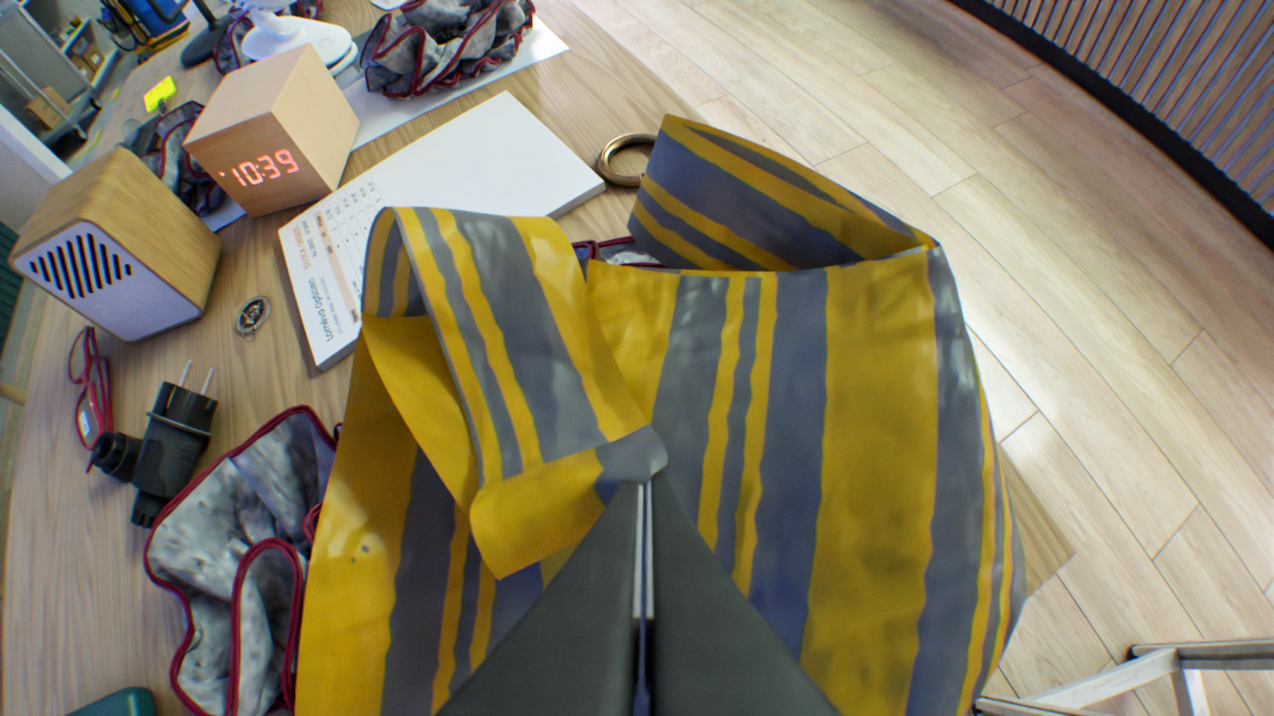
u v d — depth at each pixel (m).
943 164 1.299
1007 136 1.332
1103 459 0.886
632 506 0.128
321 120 0.356
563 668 0.072
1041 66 1.487
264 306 0.331
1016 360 1.016
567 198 0.327
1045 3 1.331
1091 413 0.934
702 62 1.616
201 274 0.332
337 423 0.264
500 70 0.425
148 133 0.491
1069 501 0.863
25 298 1.602
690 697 0.067
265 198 0.364
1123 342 0.994
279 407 0.290
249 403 0.295
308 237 0.347
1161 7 1.006
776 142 1.395
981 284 1.113
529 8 0.451
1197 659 0.551
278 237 0.365
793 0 1.778
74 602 0.239
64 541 0.261
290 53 0.335
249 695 0.172
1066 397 0.960
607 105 0.381
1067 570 0.805
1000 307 1.079
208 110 0.320
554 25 0.455
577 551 0.107
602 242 0.306
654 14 1.810
